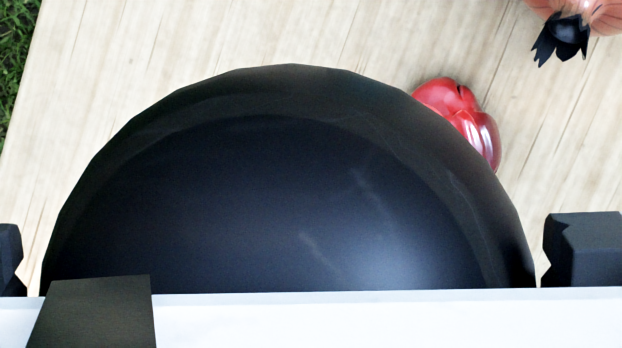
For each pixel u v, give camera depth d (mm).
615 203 533
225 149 142
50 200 546
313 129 143
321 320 100
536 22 508
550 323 99
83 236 147
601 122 521
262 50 518
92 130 534
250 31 515
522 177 531
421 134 150
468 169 151
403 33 512
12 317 102
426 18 510
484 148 496
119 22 517
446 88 503
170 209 139
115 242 141
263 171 139
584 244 143
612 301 103
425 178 144
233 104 148
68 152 538
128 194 144
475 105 505
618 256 141
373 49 515
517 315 100
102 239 143
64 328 88
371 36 514
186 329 99
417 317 100
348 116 147
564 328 98
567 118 521
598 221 151
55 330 87
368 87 156
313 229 135
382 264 136
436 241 140
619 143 524
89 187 152
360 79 159
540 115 521
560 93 518
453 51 514
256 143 141
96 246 144
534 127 523
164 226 138
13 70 1142
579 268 142
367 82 158
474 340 96
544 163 528
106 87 527
